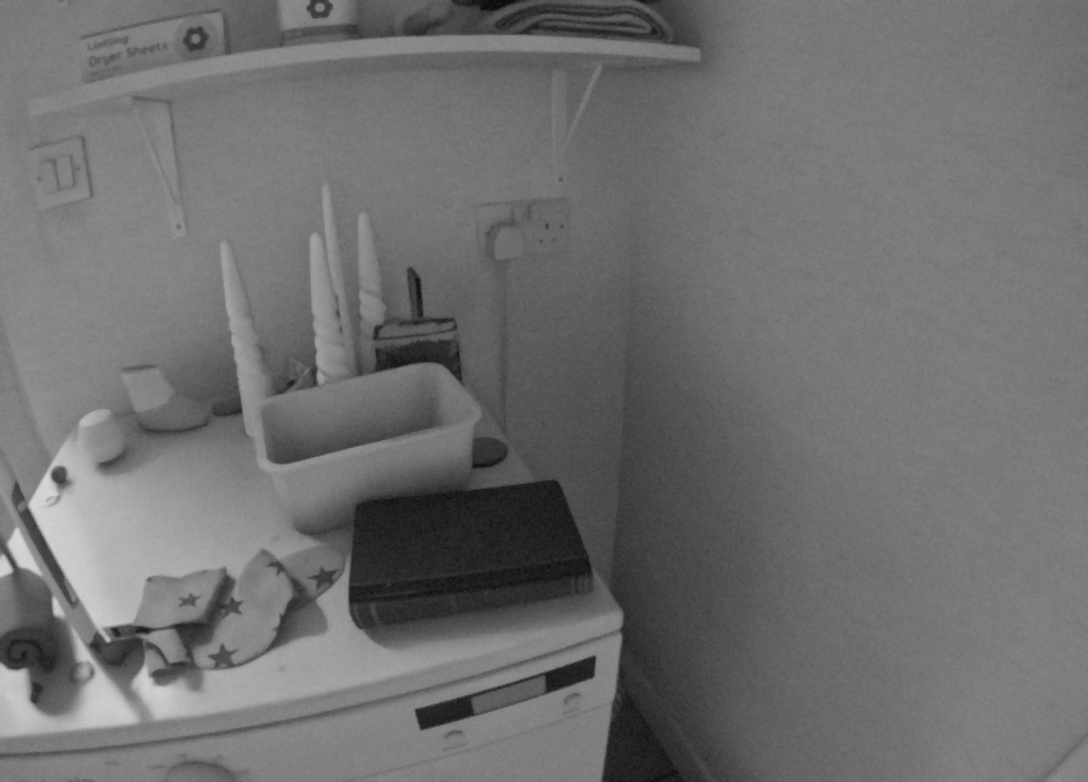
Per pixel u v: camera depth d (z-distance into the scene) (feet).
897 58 1.378
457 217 2.753
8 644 1.042
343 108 2.340
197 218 2.299
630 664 4.090
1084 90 0.889
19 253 2.002
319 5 1.723
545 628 1.399
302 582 1.517
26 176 1.886
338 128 2.372
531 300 3.087
